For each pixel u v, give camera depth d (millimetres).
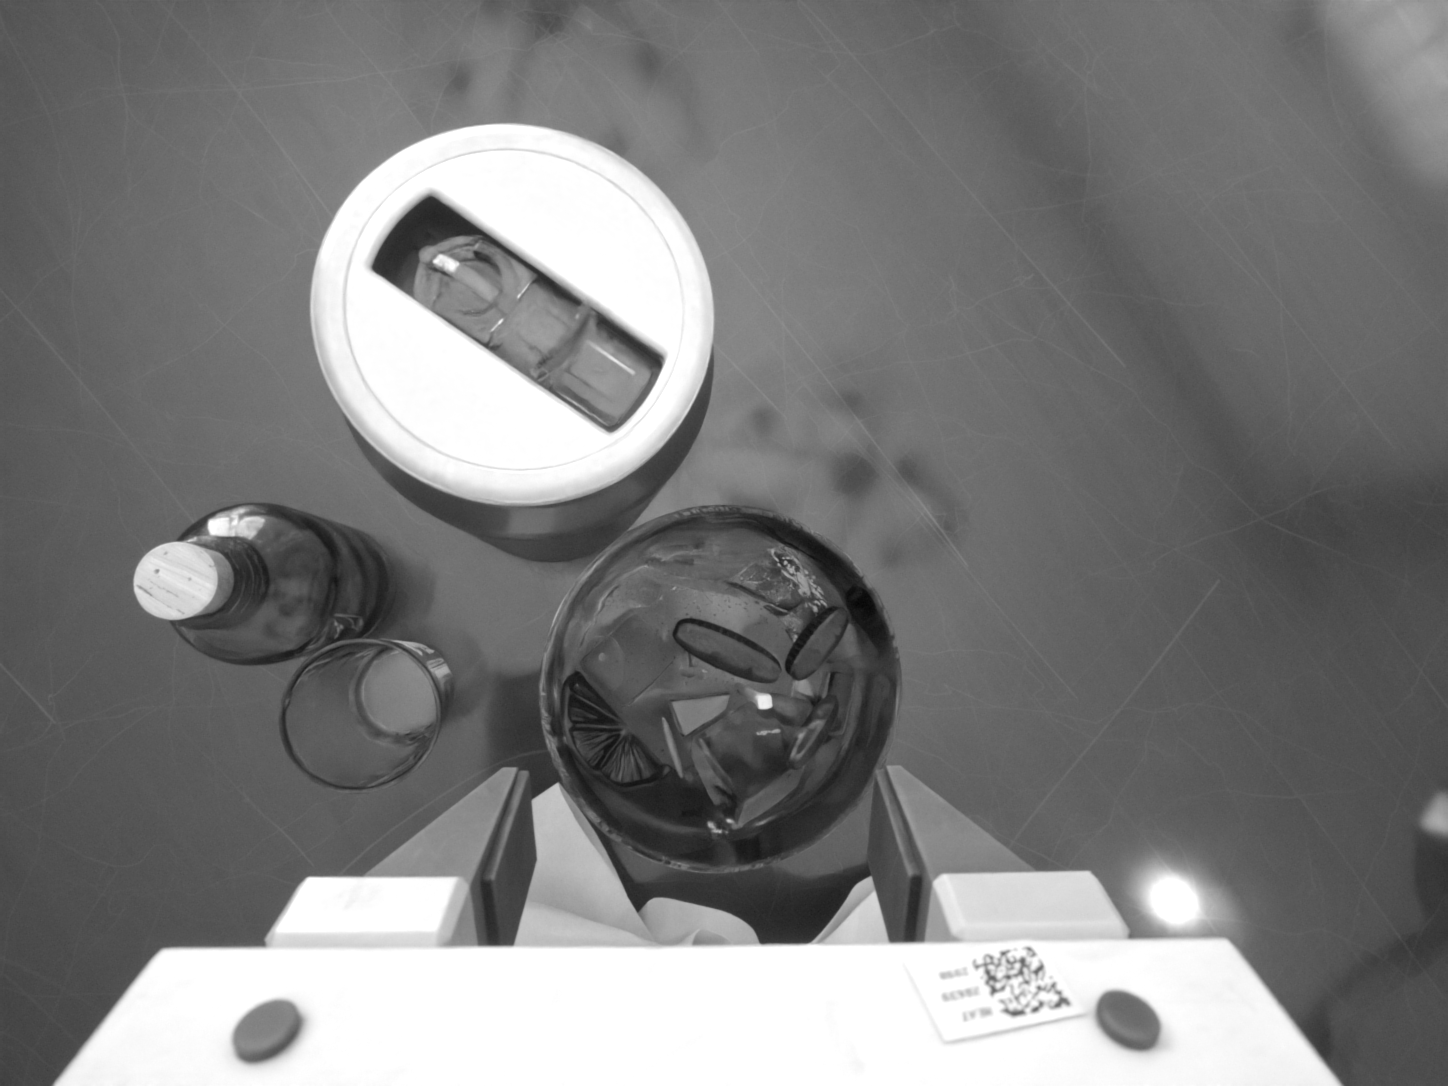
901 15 303
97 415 244
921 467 290
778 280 286
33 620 236
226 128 257
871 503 285
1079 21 317
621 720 194
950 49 306
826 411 285
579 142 128
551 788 253
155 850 237
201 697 243
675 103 285
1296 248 327
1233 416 315
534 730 259
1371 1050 303
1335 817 309
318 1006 83
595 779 187
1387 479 325
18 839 231
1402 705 318
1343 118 336
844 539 283
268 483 251
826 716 192
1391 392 329
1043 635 293
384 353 120
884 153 297
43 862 232
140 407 246
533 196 126
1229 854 299
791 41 294
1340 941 305
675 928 261
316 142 262
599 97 280
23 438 240
